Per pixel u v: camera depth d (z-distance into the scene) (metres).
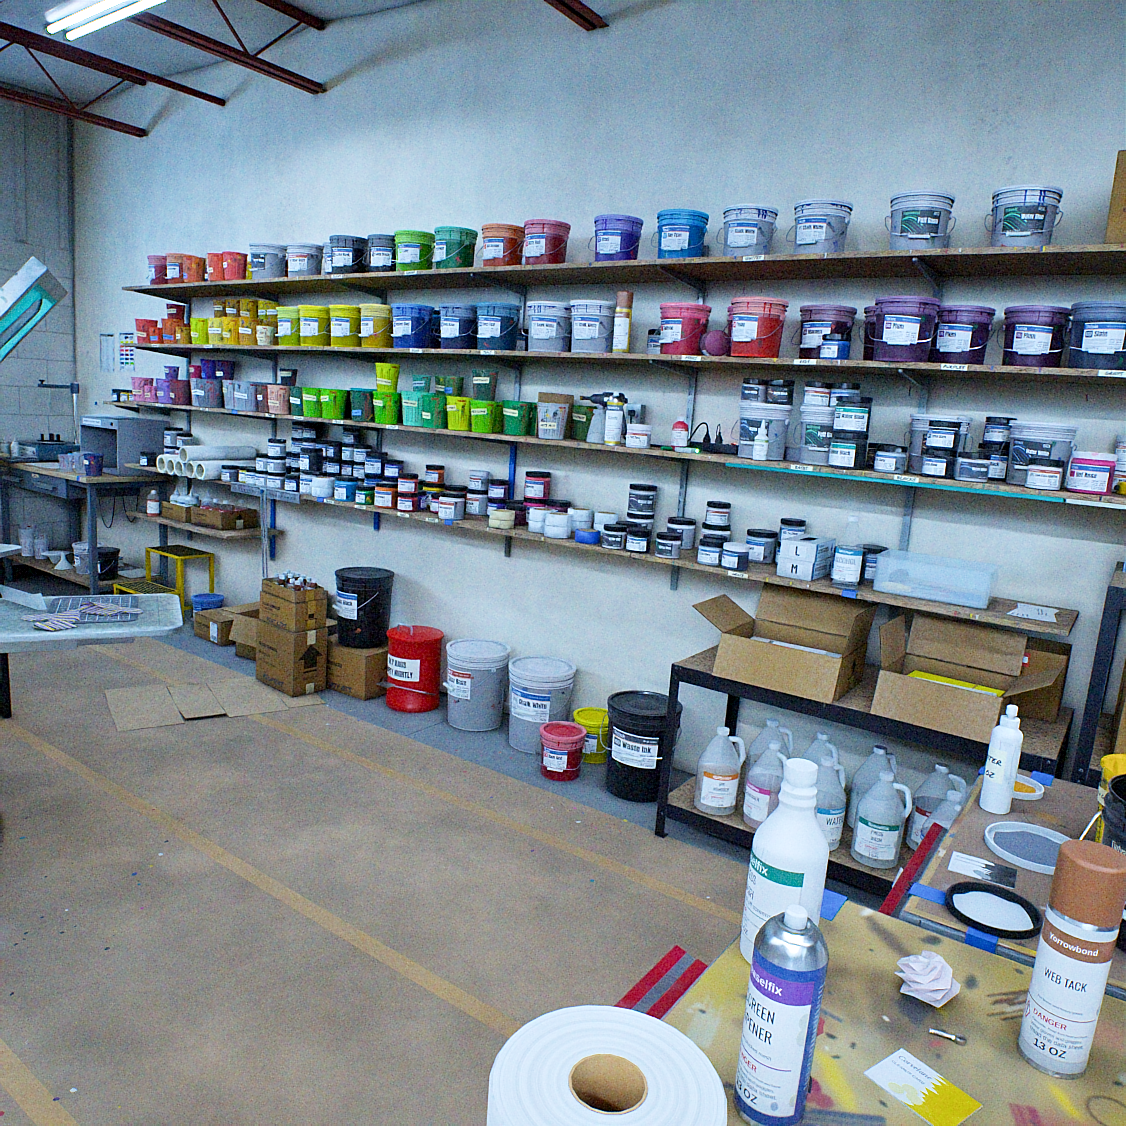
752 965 0.757
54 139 6.032
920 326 2.624
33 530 6.251
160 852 2.786
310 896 2.609
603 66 3.586
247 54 4.191
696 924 2.607
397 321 3.882
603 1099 0.463
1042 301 2.761
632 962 2.404
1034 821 1.414
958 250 2.533
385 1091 1.885
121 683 4.309
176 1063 1.914
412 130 4.236
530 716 3.783
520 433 3.711
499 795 3.386
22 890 2.513
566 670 3.844
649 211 3.541
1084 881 0.805
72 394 6.441
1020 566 2.888
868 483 3.153
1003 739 1.414
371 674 4.337
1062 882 0.824
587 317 3.314
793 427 3.293
